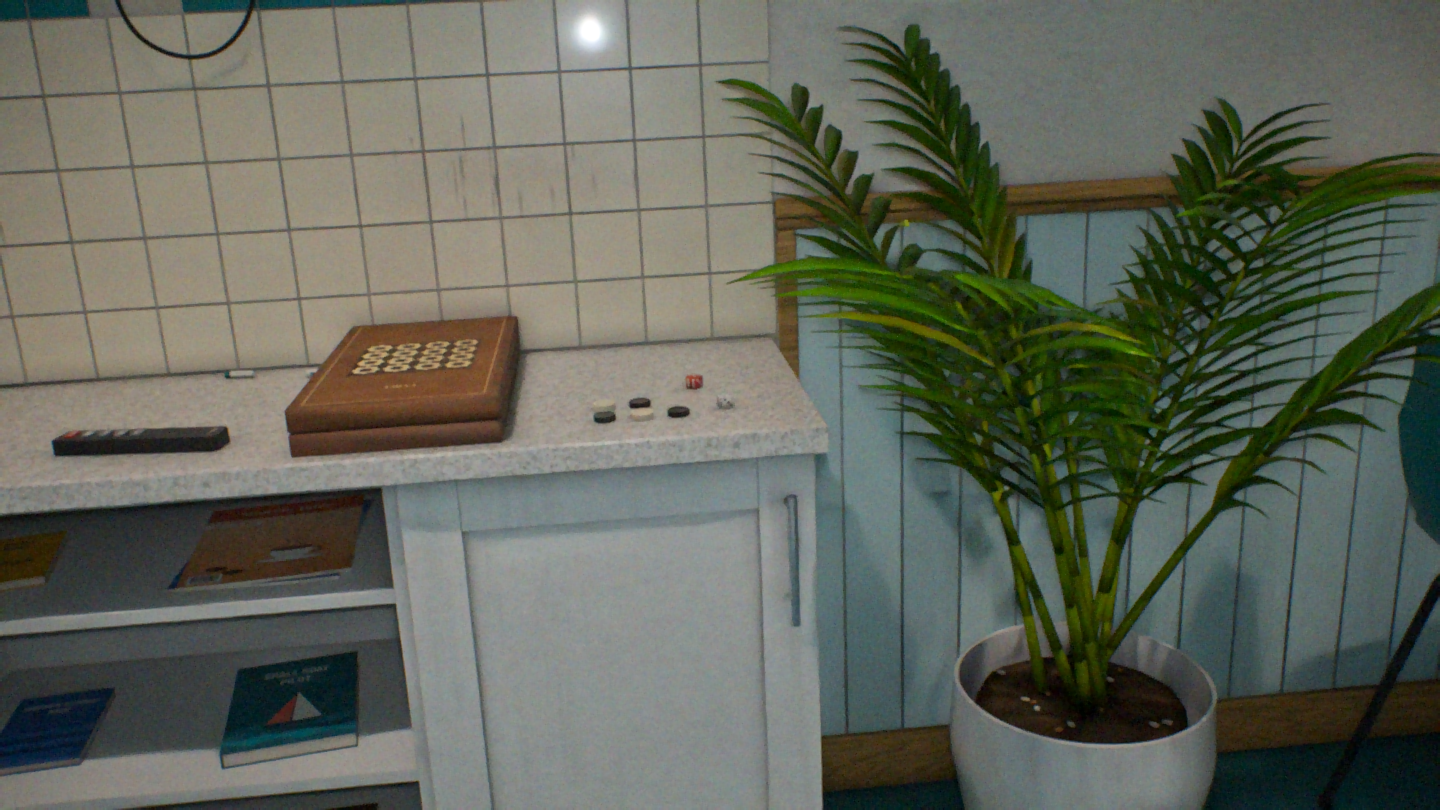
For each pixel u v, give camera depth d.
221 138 1.737
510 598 1.518
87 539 1.731
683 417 1.510
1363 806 2.019
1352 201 1.317
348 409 1.417
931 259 1.885
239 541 1.675
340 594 1.519
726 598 1.547
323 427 1.420
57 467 1.431
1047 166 1.870
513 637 1.533
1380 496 2.078
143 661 1.915
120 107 1.713
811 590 1.546
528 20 1.734
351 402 1.430
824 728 2.096
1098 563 2.060
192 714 1.753
